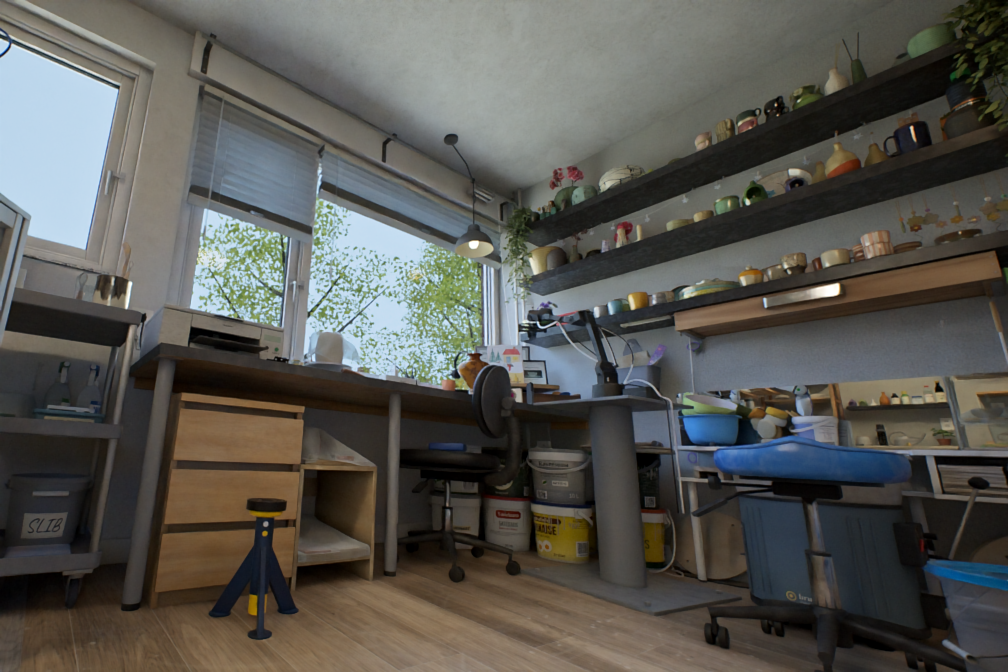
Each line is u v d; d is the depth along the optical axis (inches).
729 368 84.31
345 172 104.27
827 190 69.74
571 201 110.38
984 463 59.89
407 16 81.63
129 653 38.37
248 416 57.61
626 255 94.58
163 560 49.53
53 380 65.95
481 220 129.10
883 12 75.42
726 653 45.25
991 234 56.44
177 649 39.61
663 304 86.16
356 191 105.38
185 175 84.60
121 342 64.34
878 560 49.68
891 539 50.21
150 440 51.87
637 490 70.19
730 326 81.29
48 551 48.28
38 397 64.62
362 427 95.22
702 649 45.94
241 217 87.07
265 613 49.36
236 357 56.92
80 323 54.92
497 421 74.73
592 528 92.98
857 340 71.38
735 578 76.00
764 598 56.25
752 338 82.27
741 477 48.62
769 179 83.95
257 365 58.33
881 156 68.27
